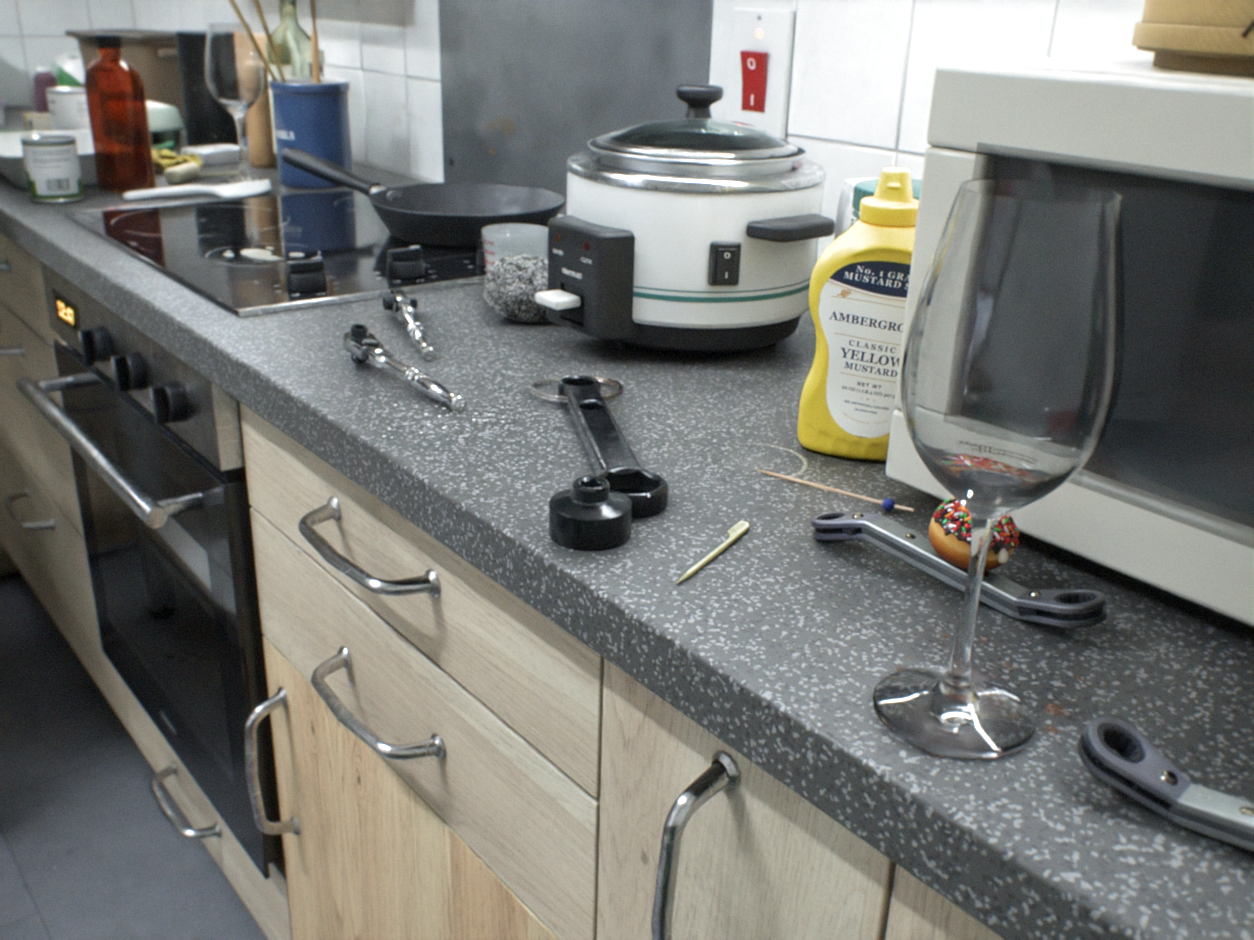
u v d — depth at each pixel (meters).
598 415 0.823
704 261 0.942
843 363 0.776
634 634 0.597
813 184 0.969
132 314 1.173
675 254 0.942
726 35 1.294
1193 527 0.581
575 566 0.639
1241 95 0.521
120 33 2.286
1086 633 0.589
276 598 1.132
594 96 1.495
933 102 0.647
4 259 1.773
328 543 0.896
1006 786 0.472
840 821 0.504
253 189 1.680
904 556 0.638
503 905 0.878
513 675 0.788
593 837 0.750
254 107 1.904
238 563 1.166
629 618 0.597
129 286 1.178
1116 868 0.429
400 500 0.779
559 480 0.750
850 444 0.790
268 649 1.184
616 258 0.946
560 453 0.793
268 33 1.660
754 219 0.938
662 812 0.681
